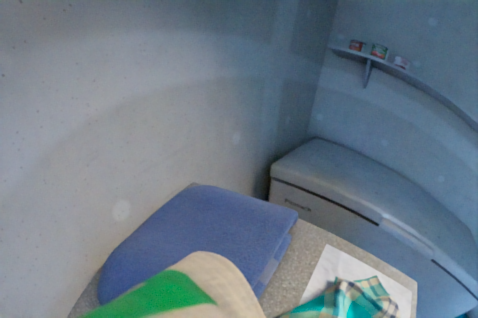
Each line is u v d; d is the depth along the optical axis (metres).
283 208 0.306
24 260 0.093
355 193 0.540
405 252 0.591
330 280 0.305
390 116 0.559
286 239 0.304
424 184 0.765
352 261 0.331
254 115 0.424
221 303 0.055
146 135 0.208
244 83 0.288
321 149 0.700
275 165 0.564
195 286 0.051
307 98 0.603
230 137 0.411
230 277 0.079
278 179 0.626
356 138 0.772
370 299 0.249
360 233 0.638
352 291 0.259
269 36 0.152
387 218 0.526
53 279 0.167
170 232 0.244
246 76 0.269
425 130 0.504
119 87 0.081
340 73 0.455
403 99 0.425
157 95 0.157
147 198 0.304
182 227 0.253
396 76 0.312
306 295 0.287
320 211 0.647
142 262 0.201
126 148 0.191
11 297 0.073
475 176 0.484
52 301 0.173
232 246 0.245
